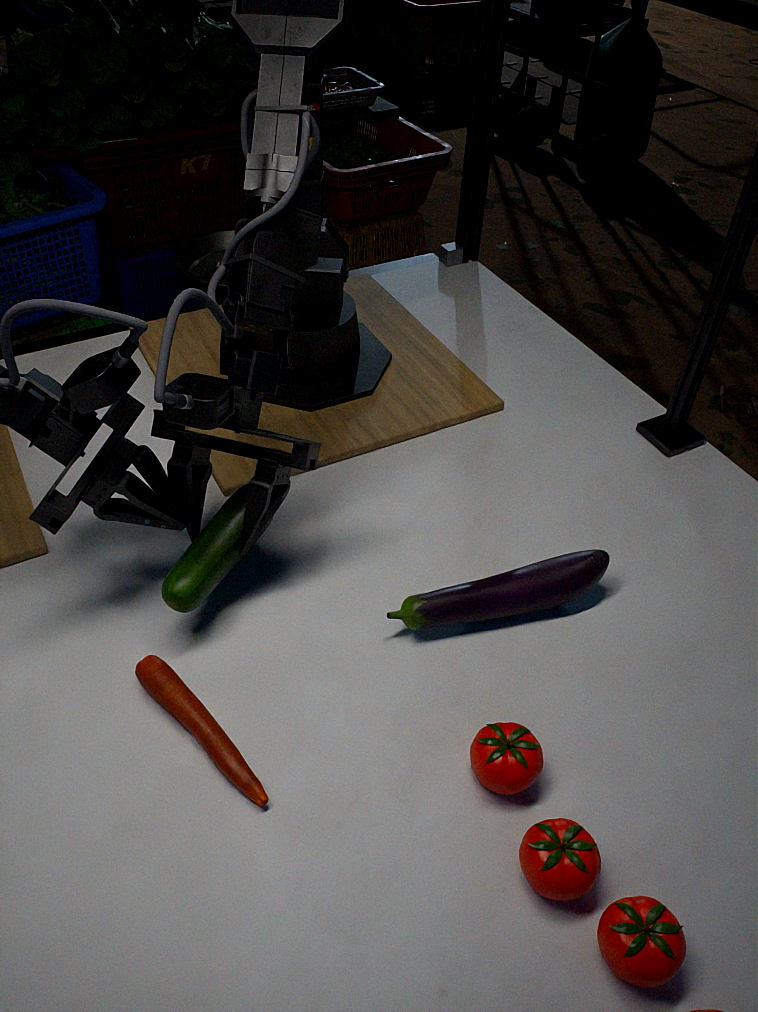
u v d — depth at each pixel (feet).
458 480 3.031
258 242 2.282
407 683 2.373
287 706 2.300
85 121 6.365
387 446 3.159
